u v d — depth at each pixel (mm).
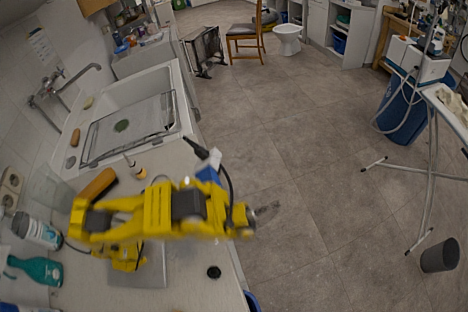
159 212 163
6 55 312
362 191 1259
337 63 2282
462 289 487
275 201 1338
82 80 885
